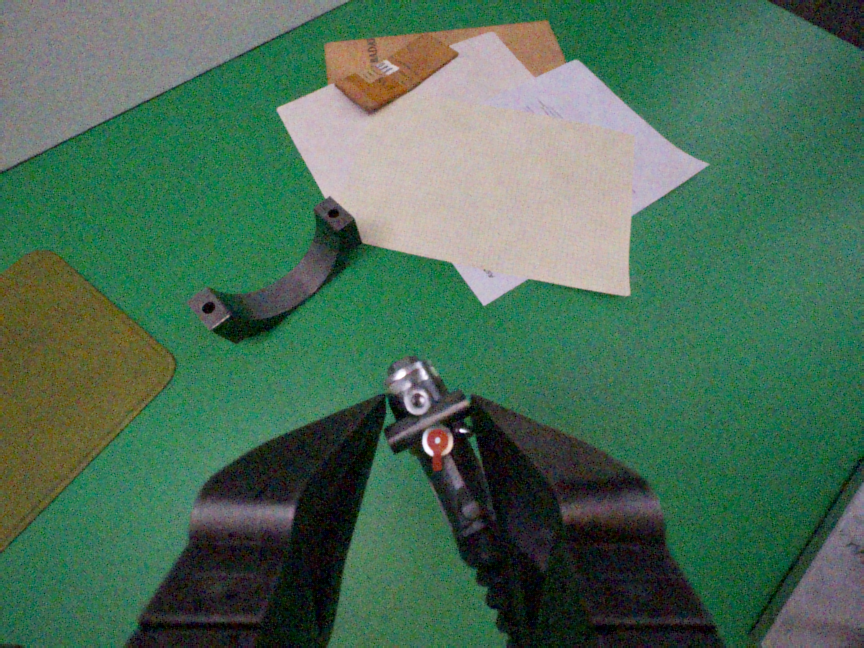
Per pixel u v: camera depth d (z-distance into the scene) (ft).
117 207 1.159
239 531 0.208
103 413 0.923
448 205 1.165
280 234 1.129
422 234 1.129
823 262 1.112
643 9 1.558
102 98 1.240
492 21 1.518
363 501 0.861
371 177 1.196
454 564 0.817
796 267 1.104
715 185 1.216
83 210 1.154
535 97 1.335
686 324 1.033
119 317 1.018
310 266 1.055
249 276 1.075
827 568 0.787
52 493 0.856
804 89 1.388
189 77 1.366
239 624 0.173
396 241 1.120
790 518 0.857
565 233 1.135
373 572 0.810
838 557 0.795
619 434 0.922
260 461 0.248
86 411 0.925
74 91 1.180
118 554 0.817
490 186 1.194
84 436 0.903
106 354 0.979
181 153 1.243
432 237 1.125
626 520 0.209
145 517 0.844
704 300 1.061
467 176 1.202
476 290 1.063
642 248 1.123
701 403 0.953
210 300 0.849
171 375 0.960
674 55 1.452
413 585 0.802
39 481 0.865
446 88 1.350
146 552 0.819
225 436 0.911
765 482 0.885
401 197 1.175
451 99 1.326
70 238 1.116
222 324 0.840
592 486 0.220
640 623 0.172
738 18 1.542
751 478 0.888
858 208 1.187
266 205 1.168
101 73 1.192
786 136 1.299
